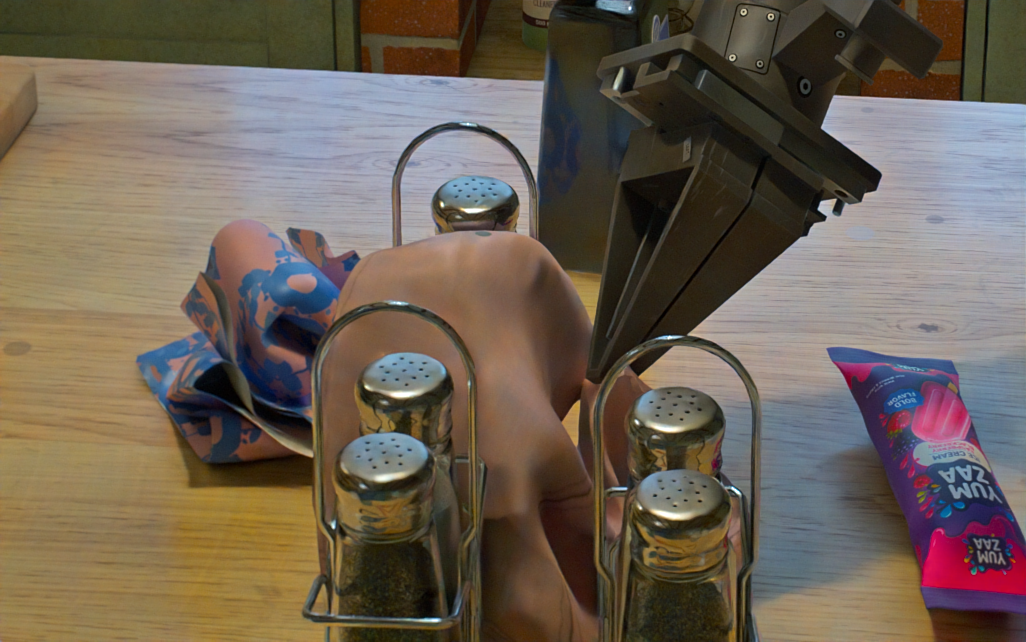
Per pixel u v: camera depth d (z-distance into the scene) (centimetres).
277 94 154.7
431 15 299.4
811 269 139.0
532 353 111.3
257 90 155.0
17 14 300.5
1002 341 133.4
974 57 295.9
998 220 144.0
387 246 139.9
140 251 138.8
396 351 109.8
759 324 134.2
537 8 308.4
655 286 111.0
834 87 114.5
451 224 114.3
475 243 110.9
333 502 111.8
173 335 131.9
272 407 123.8
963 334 133.8
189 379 120.5
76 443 123.6
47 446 123.3
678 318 111.8
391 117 152.5
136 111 152.4
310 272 123.6
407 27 300.1
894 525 119.7
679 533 95.4
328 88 155.5
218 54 300.2
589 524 110.6
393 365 103.2
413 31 300.2
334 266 126.5
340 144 149.6
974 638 112.8
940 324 134.6
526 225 142.2
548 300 112.8
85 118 151.5
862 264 139.6
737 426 126.2
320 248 131.2
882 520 120.0
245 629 112.1
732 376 129.9
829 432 126.0
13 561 115.7
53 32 301.1
